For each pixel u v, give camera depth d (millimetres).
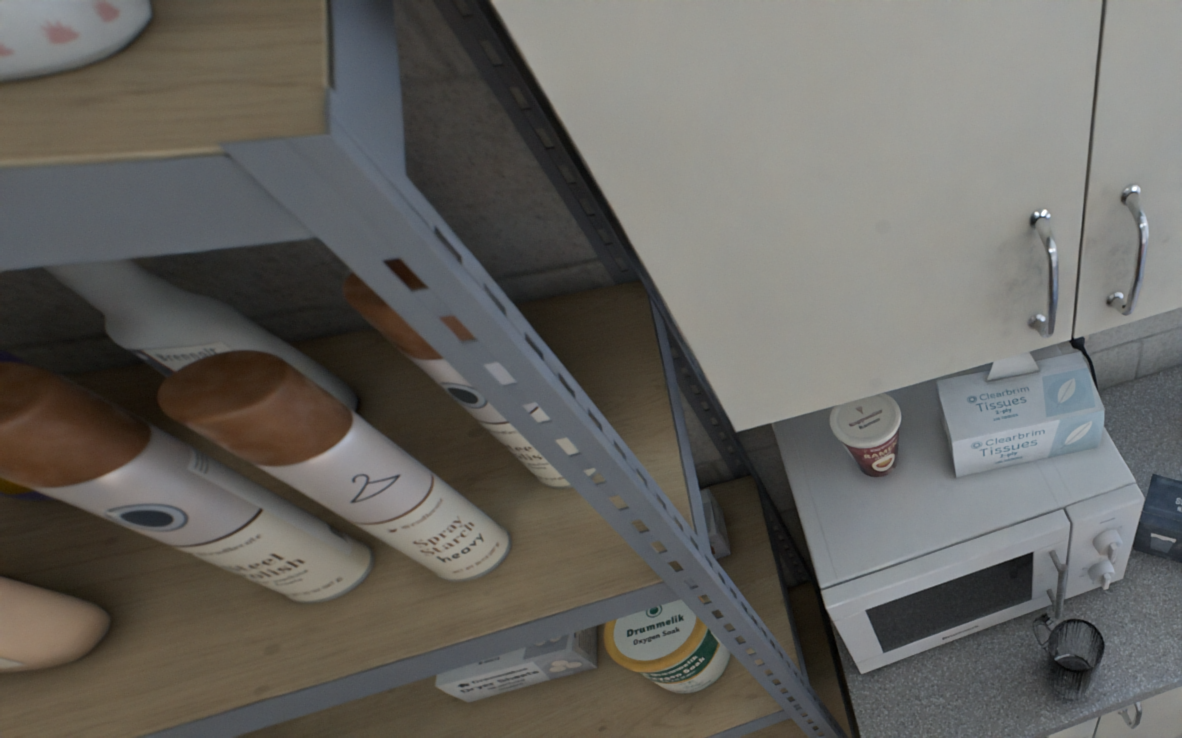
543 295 946
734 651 898
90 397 568
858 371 786
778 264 652
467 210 846
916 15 537
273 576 689
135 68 395
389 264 614
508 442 728
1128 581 1266
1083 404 1015
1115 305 821
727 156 567
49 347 854
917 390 1143
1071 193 699
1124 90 637
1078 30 585
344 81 409
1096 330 866
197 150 368
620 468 590
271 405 549
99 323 847
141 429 589
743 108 545
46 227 376
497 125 793
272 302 869
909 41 548
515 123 791
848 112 571
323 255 844
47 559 758
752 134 561
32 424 541
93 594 739
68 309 831
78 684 697
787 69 535
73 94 383
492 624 716
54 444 552
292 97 390
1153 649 1202
